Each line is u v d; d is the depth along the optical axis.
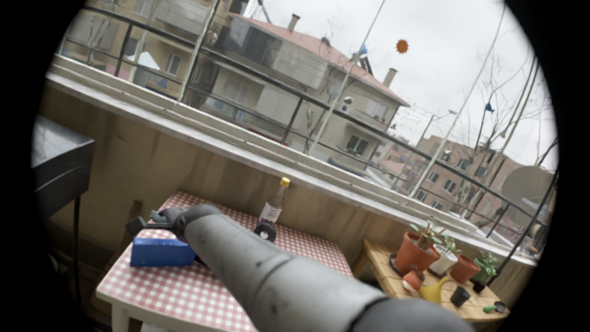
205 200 0.945
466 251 1.272
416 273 0.909
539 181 1.852
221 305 0.542
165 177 0.934
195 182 0.955
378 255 1.020
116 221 0.970
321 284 0.157
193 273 0.594
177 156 0.913
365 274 1.221
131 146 0.878
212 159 0.933
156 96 0.909
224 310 0.533
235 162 0.947
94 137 0.848
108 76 0.858
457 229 1.309
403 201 1.199
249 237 0.257
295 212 1.051
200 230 0.308
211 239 0.278
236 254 0.230
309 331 0.131
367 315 0.125
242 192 0.992
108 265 0.927
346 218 1.092
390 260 0.975
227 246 0.250
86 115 0.818
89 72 0.841
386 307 0.124
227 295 0.578
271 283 0.172
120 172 0.905
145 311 0.446
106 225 0.970
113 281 0.461
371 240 1.151
